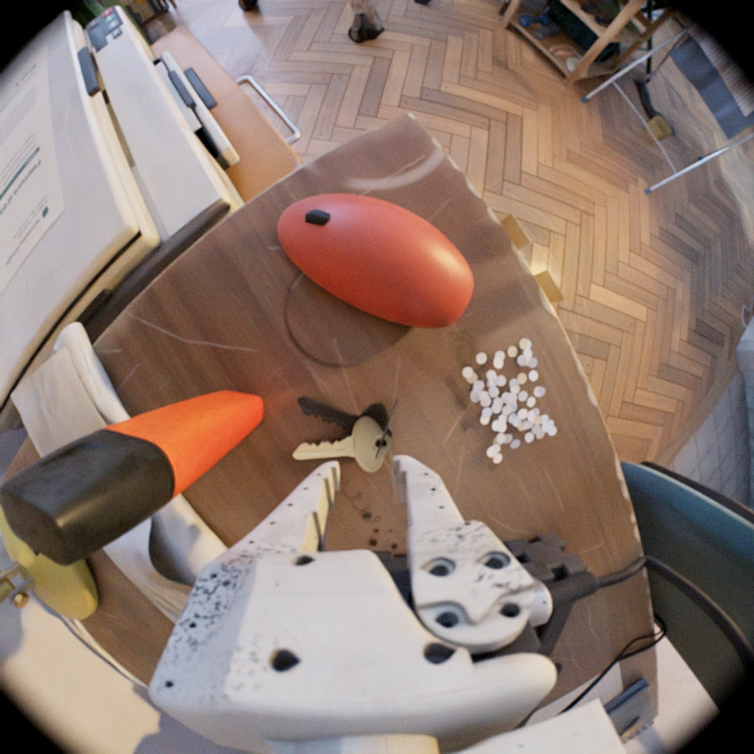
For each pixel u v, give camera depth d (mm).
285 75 773
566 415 160
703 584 135
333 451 153
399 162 142
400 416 156
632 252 880
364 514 162
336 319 150
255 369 151
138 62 149
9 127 110
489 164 837
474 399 155
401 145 141
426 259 117
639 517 231
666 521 186
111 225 133
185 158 167
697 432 974
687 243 881
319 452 153
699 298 909
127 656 175
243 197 271
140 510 53
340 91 791
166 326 147
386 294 122
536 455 162
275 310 149
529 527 167
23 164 119
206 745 179
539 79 793
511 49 772
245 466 157
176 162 167
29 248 129
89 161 126
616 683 206
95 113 125
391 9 738
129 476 53
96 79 119
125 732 127
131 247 153
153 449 64
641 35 476
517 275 151
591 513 169
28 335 137
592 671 196
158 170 166
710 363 945
